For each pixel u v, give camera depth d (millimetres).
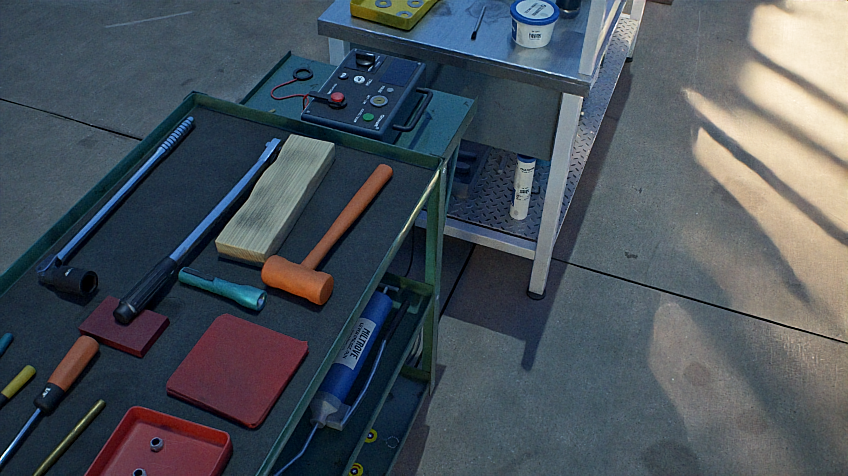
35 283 1245
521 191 2246
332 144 1452
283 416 1087
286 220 1310
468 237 2315
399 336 1640
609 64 2941
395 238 1297
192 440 1053
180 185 1417
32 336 1171
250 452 1047
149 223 1346
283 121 1530
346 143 1507
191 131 1528
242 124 1548
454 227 2313
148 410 1049
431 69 1998
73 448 1044
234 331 1168
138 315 1187
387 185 1433
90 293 1217
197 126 1540
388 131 1549
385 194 1415
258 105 1695
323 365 1115
